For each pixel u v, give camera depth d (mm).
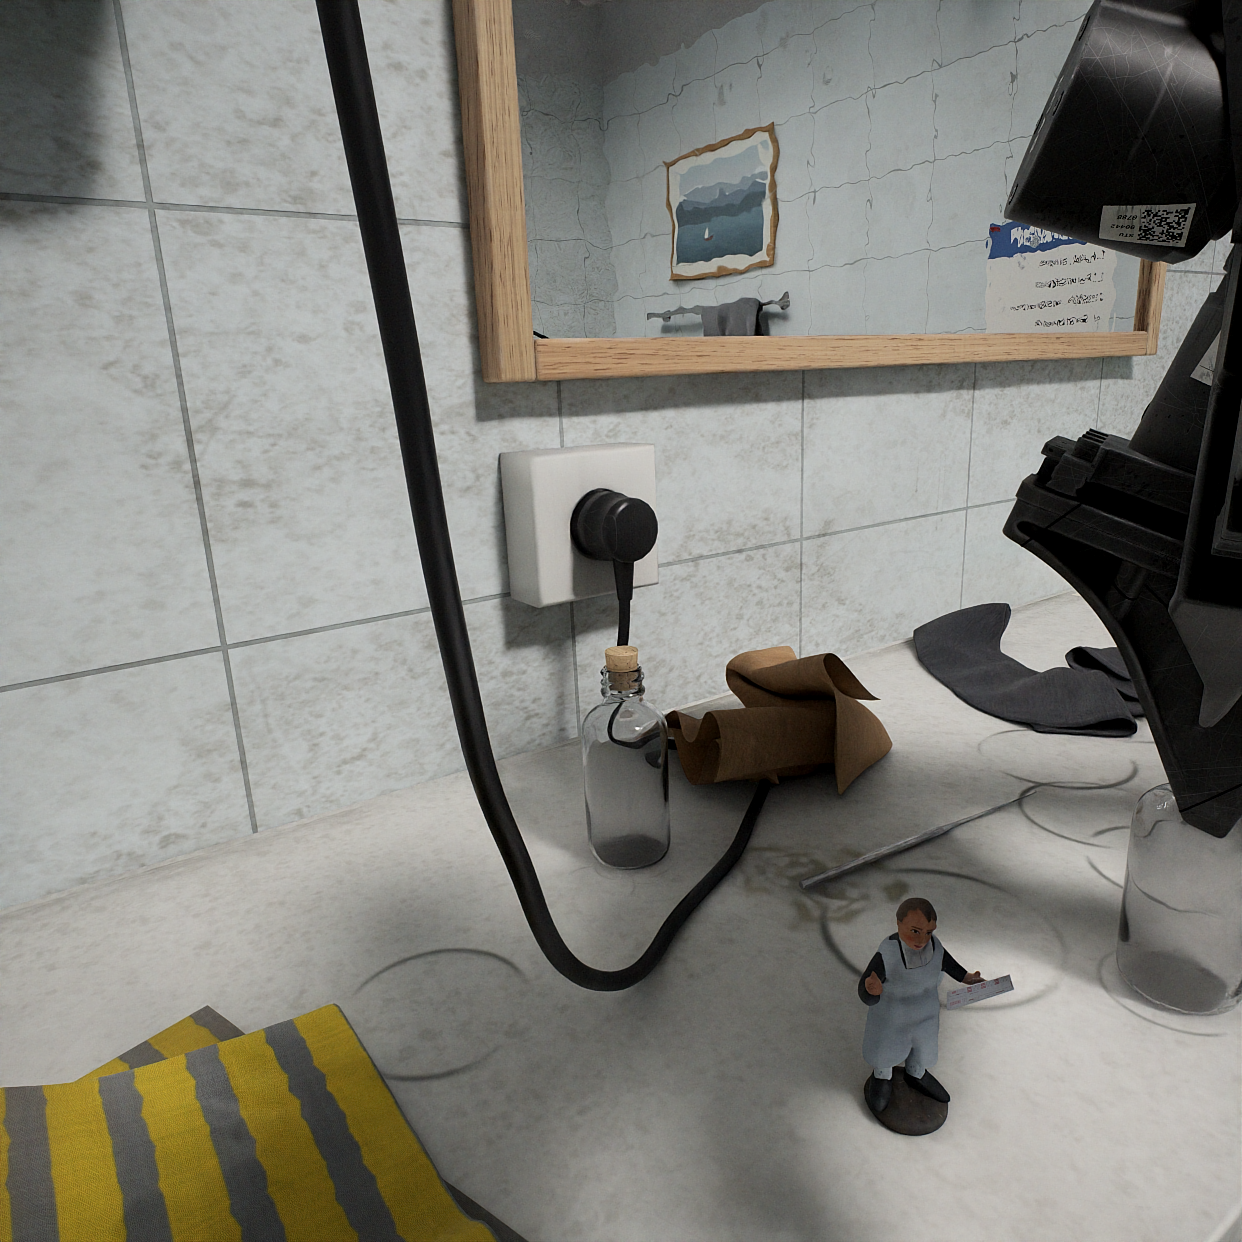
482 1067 294
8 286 360
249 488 427
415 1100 282
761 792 466
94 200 371
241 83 393
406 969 346
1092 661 643
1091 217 251
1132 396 880
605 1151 260
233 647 437
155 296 390
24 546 380
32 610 386
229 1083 288
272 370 423
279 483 435
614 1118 272
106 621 404
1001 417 762
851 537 682
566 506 488
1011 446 779
